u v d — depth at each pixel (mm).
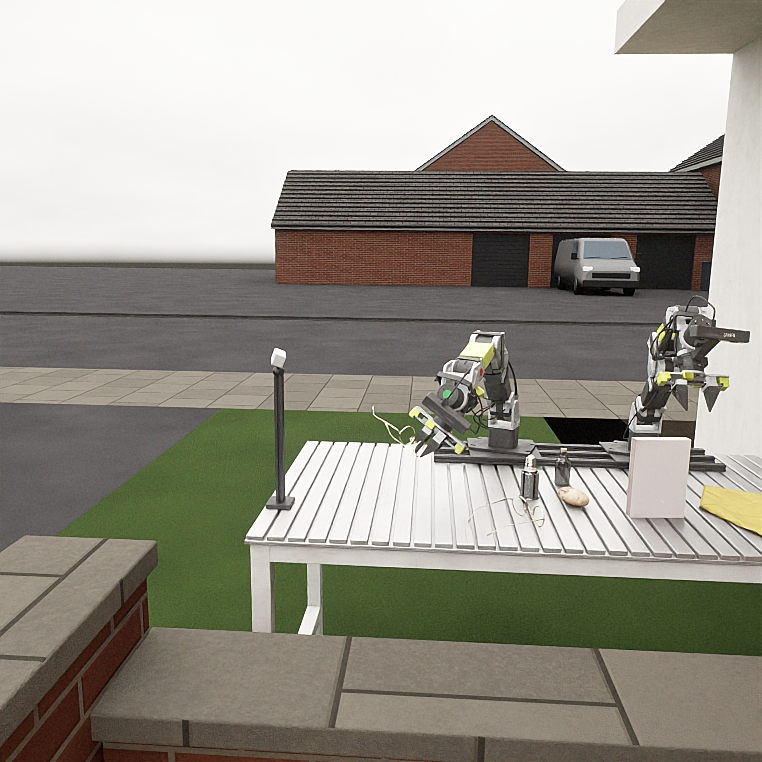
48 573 1131
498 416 2032
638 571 1449
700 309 1692
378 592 2834
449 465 2019
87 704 1054
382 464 1993
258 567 1512
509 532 1520
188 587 2857
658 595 2836
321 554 1495
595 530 1559
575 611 2702
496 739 1023
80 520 3546
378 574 2992
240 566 3052
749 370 3552
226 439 5088
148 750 1090
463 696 1114
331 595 2805
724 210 3898
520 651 1242
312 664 1195
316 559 1498
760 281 3458
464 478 1882
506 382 1951
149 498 3869
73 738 1013
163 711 1070
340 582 2916
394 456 2073
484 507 1667
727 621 2641
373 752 1041
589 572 1457
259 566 1511
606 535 1509
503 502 1702
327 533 1506
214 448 4855
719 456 2112
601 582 2943
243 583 2897
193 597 2776
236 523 3531
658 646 2467
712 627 2597
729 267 3816
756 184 3525
